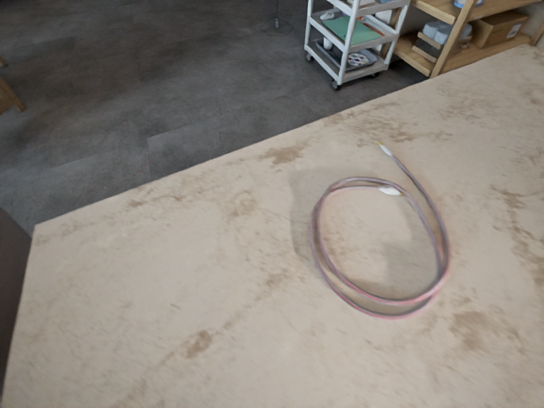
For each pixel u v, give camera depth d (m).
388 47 1.818
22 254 0.523
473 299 0.375
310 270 0.405
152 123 1.596
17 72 1.996
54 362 0.337
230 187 0.507
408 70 1.924
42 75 1.963
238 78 1.894
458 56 1.672
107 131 1.557
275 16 2.352
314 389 0.316
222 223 0.458
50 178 1.338
